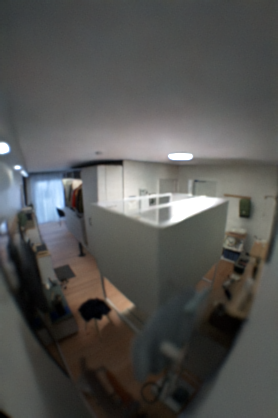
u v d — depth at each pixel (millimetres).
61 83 386
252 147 1325
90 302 1652
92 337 1542
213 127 901
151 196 2553
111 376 638
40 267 2033
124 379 1024
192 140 1325
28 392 197
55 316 1384
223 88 434
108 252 1619
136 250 1212
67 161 2891
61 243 4363
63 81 378
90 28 192
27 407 136
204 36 217
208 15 157
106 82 428
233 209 3498
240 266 2360
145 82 442
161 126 960
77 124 834
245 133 925
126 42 250
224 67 318
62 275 2816
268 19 122
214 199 2299
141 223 1115
